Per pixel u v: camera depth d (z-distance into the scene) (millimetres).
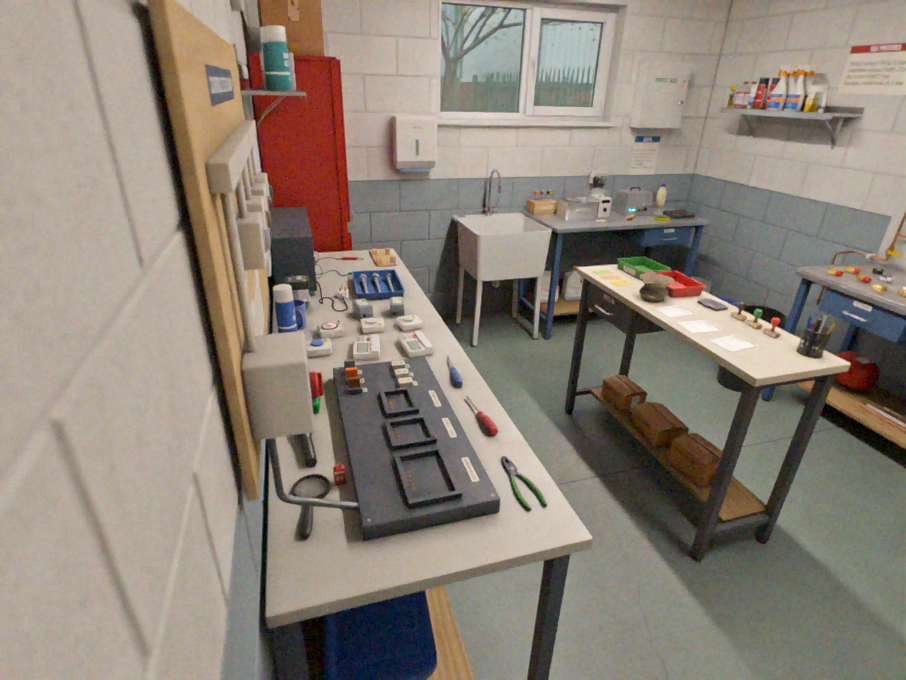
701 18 3872
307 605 918
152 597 393
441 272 4140
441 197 3875
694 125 4241
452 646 1616
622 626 1864
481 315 4387
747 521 2139
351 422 1351
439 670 1548
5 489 231
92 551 303
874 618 1920
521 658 1749
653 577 2056
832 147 3282
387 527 1051
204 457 623
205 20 1094
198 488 583
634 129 4099
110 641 314
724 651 1790
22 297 258
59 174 315
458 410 1486
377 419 1367
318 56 2498
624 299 2355
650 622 1881
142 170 496
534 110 3892
